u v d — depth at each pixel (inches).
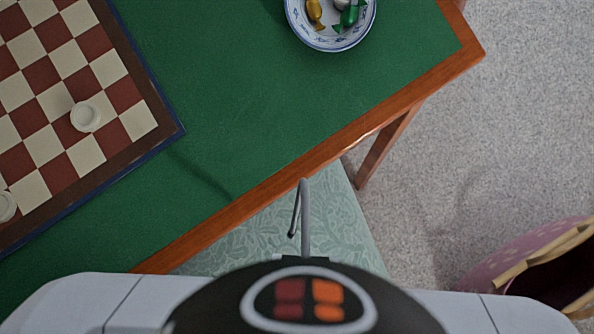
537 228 48.43
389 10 24.51
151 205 22.16
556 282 50.03
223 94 23.30
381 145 37.73
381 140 37.22
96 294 7.54
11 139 22.32
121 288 7.71
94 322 6.89
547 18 55.58
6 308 21.11
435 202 51.12
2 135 22.33
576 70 54.55
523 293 49.67
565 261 50.46
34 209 21.79
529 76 54.21
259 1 24.29
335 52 23.96
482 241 50.58
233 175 22.58
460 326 7.21
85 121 22.35
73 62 23.12
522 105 53.55
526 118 53.29
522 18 55.47
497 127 52.97
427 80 23.94
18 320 6.49
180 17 23.93
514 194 51.66
